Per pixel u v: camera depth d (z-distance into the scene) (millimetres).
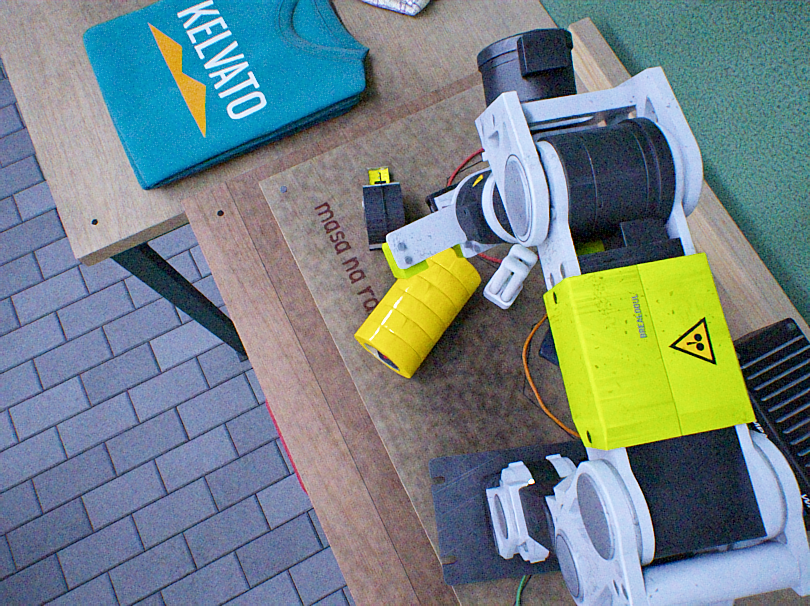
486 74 352
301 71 814
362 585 630
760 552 244
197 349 1598
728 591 237
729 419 251
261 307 714
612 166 261
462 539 618
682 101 707
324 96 796
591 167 262
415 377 678
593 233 275
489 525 589
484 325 694
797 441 576
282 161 768
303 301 716
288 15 843
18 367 1588
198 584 1439
